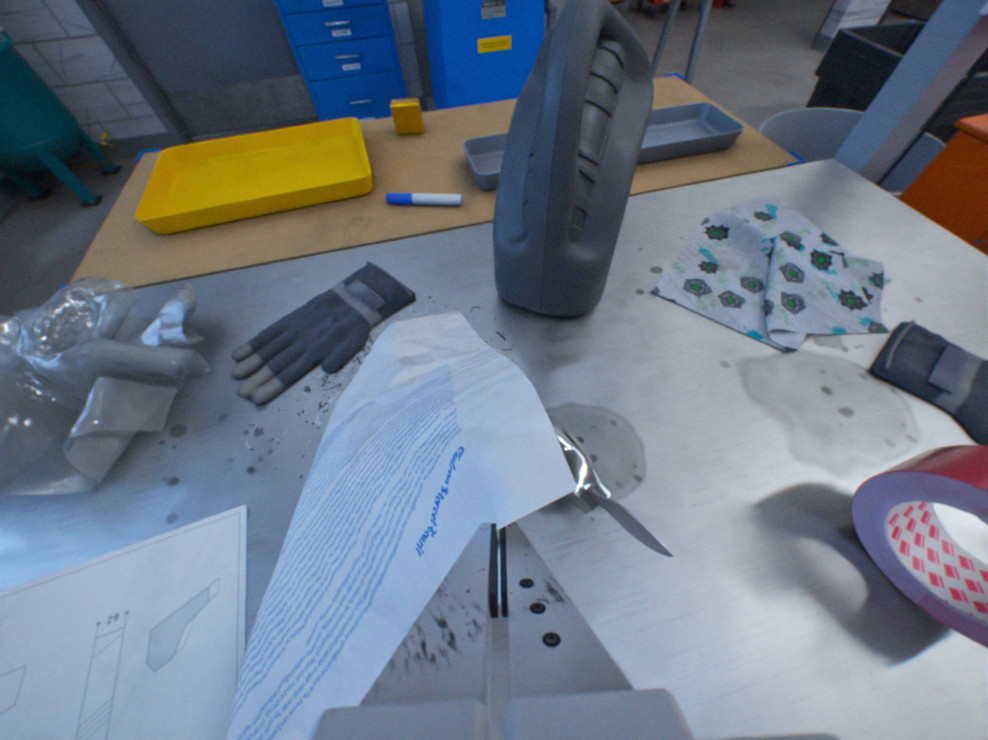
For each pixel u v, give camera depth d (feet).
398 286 1.512
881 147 1.978
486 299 1.506
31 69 6.218
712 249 1.628
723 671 0.830
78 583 0.967
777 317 1.360
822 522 0.997
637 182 2.076
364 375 1.106
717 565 0.948
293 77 8.234
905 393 1.208
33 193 7.308
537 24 5.585
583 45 0.822
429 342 1.187
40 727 0.811
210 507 1.069
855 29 6.543
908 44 6.781
